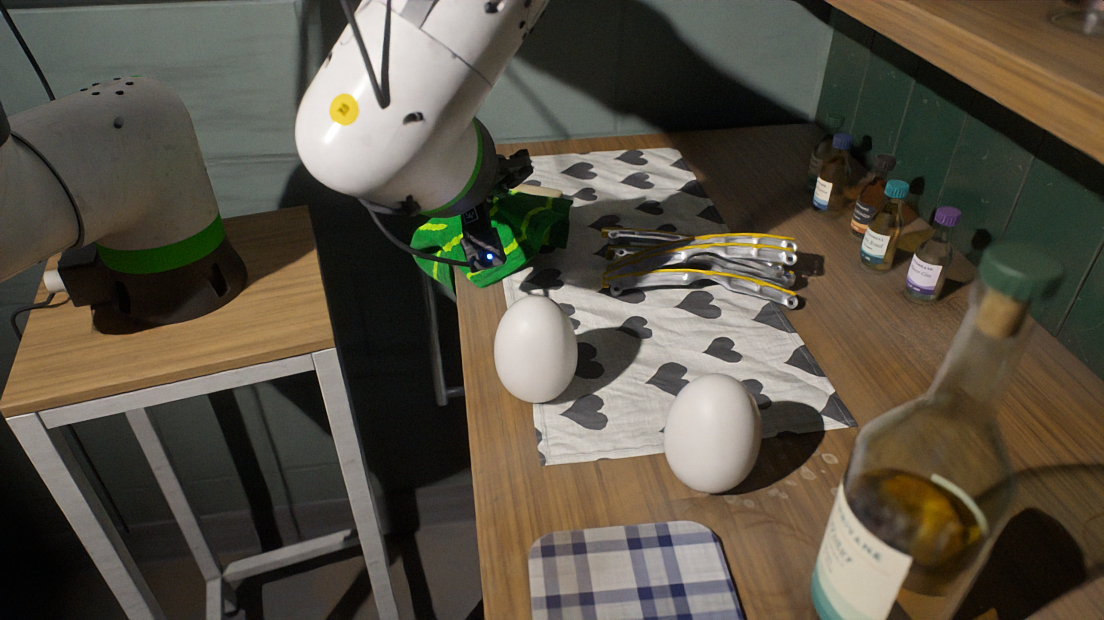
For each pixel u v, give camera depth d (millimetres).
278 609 1510
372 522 1037
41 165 685
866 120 1031
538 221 822
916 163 930
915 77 918
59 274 834
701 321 761
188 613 1503
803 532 555
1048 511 571
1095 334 691
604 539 545
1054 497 581
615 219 930
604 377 692
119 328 855
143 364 804
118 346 828
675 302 788
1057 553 541
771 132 1149
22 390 771
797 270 839
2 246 661
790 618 500
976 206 831
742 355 718
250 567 1436
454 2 474
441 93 492
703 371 699
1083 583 521
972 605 507
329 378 873
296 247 996
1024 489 588
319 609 1510
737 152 1091
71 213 709
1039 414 655
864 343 735
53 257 976
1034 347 729
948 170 873
